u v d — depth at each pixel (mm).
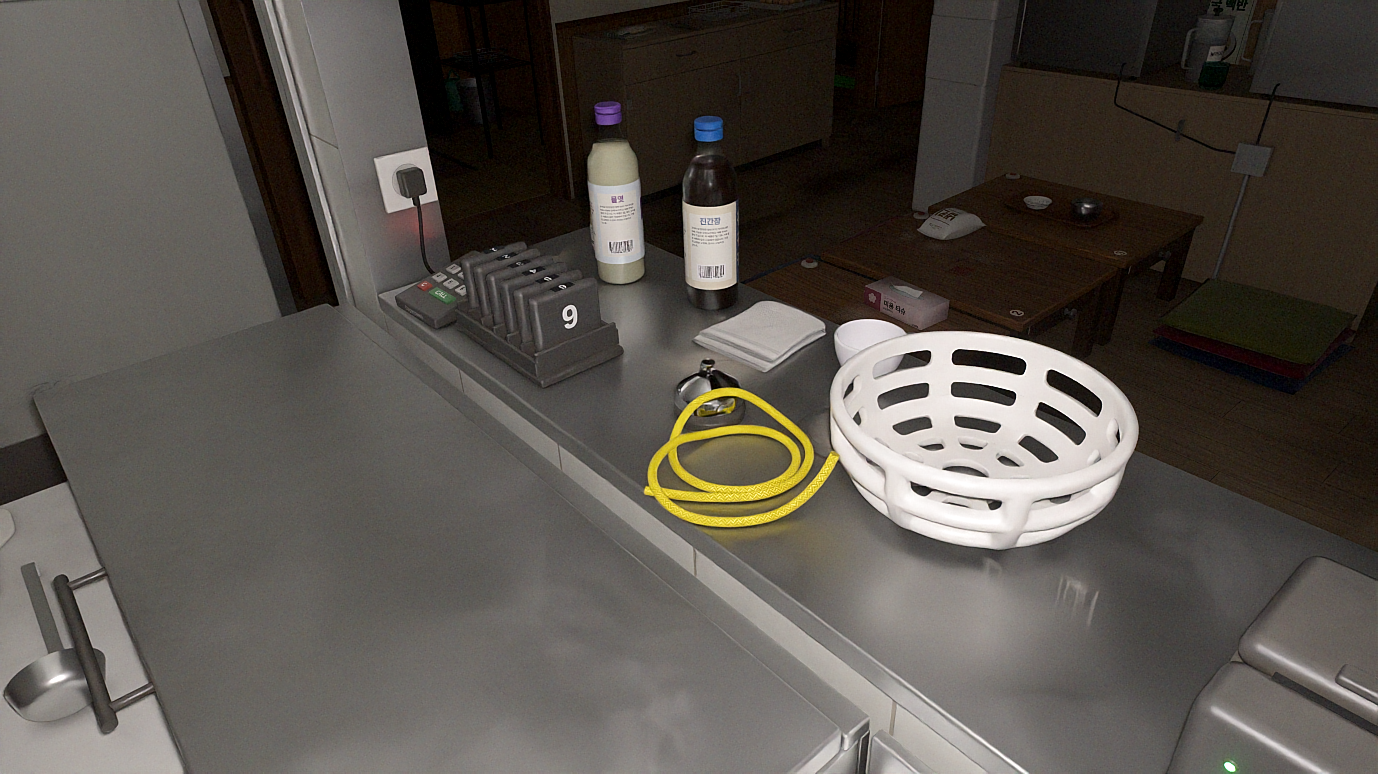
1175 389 2799
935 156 4009
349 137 1238
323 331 1343
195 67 1983
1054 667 689
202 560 906
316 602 847
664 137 4347
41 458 2097
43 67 1821
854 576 782
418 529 932
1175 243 3113
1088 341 2946
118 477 1038
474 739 707
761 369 1095
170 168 2028
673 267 1386
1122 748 628
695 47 4263
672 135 4375
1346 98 2772
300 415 1138
